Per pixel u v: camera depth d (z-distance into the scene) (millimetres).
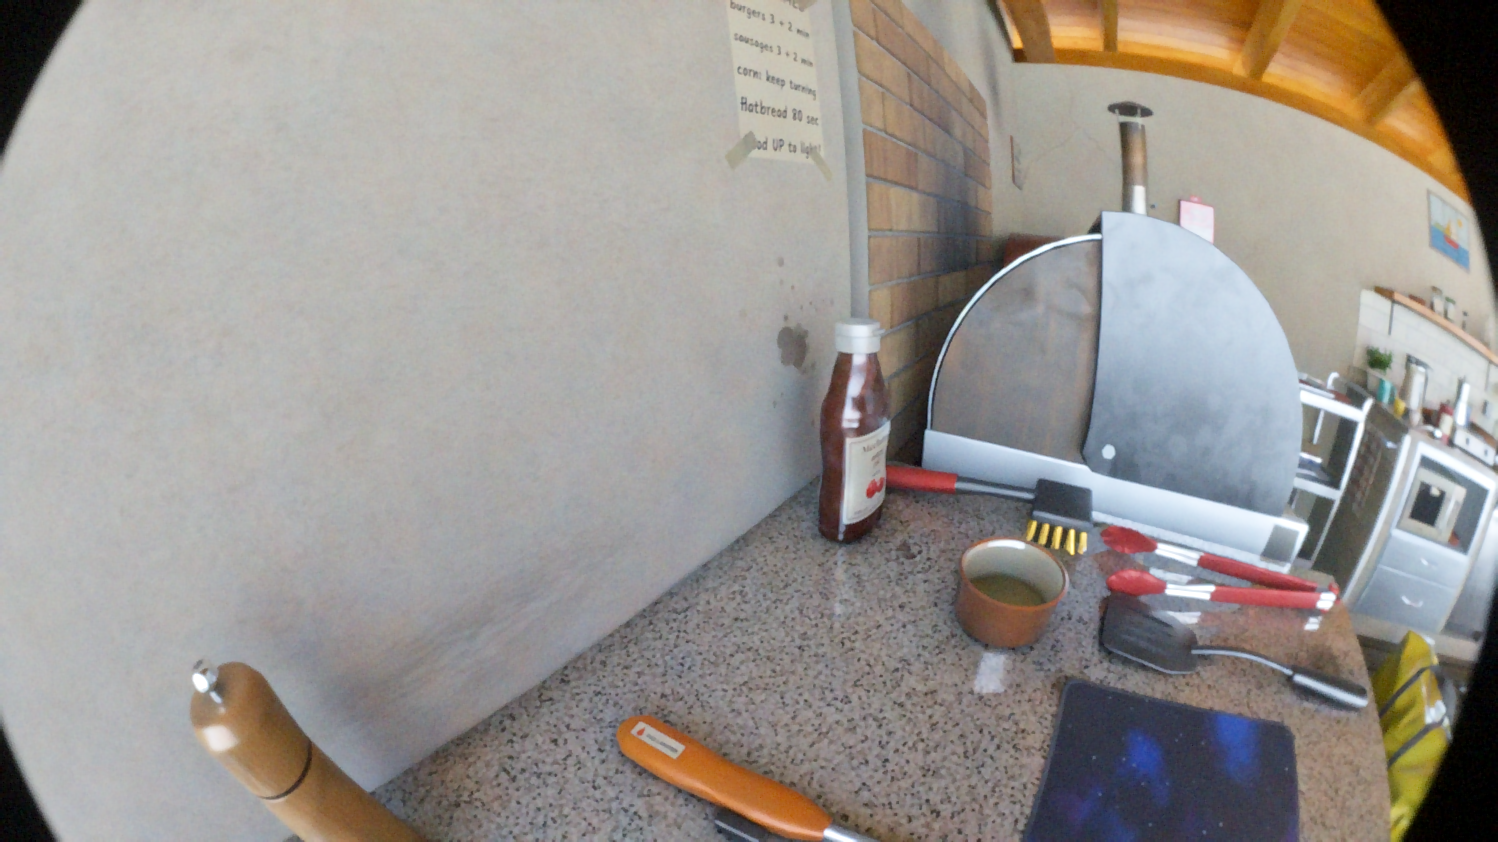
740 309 417
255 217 131
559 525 315
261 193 130
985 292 496
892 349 640
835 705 292
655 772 242
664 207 326
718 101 337
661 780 247
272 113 118
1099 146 1464
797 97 411
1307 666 168
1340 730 97
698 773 233
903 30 527
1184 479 384
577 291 289
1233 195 1099
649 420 362
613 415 334
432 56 170
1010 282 472
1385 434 572
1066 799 187
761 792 219
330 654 195
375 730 217
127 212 71
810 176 458
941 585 389
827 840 203
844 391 409
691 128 324
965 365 544
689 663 338
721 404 424
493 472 269
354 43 134
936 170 684
